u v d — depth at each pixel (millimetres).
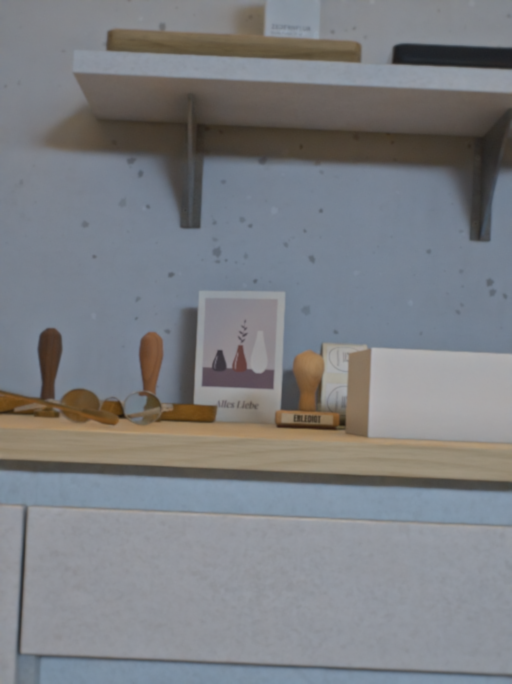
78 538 931
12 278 1590
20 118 1599
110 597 930
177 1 1607
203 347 1505
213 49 1384
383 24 1609
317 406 1481
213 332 1502
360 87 1378
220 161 1599
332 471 935
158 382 1586
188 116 1455
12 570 930
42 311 1588
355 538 933
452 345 1592
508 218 1600
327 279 1594
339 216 1597
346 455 936
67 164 1597
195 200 1591
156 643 929
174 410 1370
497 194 1601
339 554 933
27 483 979
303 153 1600
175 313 1590
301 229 1596
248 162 1599
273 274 1593
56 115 1599
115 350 1587
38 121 1599
